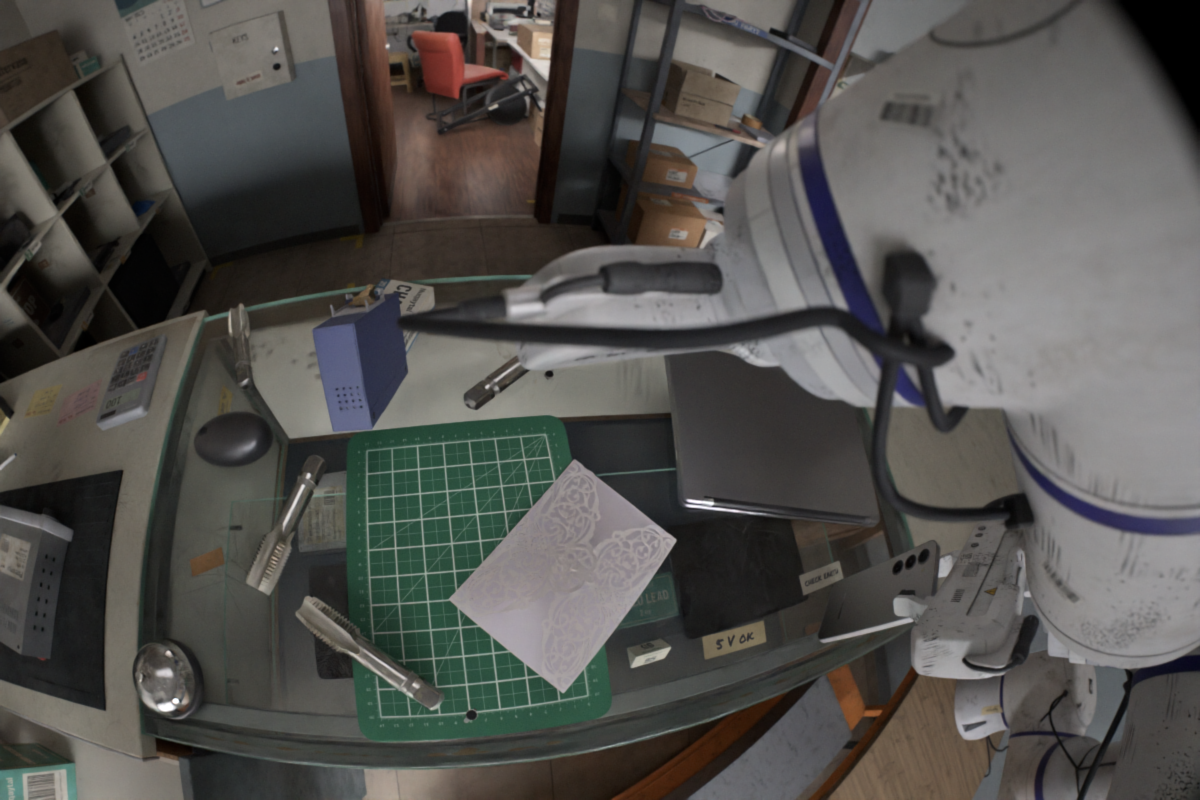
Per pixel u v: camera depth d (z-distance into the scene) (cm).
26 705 28.1
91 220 110.7
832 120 5.5
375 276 188.9
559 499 41.7
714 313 13.9
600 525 41.0
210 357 53.0
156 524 40.8
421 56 229.3
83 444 44.2
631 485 83.2
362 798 103.0
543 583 38.7
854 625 30.2
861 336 6.0
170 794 34.6
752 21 86.7
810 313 6.6
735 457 42.7
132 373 46.9
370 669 33.4
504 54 350.3
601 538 40.5
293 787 61.1
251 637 63.3
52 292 101.9
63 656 31.7
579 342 8.4
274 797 53.0
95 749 35.1
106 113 91.2
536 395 81.1
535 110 255.5
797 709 90.9
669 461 85.6
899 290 5.1
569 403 84.4
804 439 44.1
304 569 75.1
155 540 40.0
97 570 36.7
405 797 104.1
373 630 36.6
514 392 79.7
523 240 202.1
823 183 6.3
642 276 11.6
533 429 45.2
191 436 51.7
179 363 49.5
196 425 53.1
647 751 110.4
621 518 41.3
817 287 8.0
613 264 11.6
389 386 40.3
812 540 117.2
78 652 32.3
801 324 6.7
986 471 45.9
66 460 43.0
